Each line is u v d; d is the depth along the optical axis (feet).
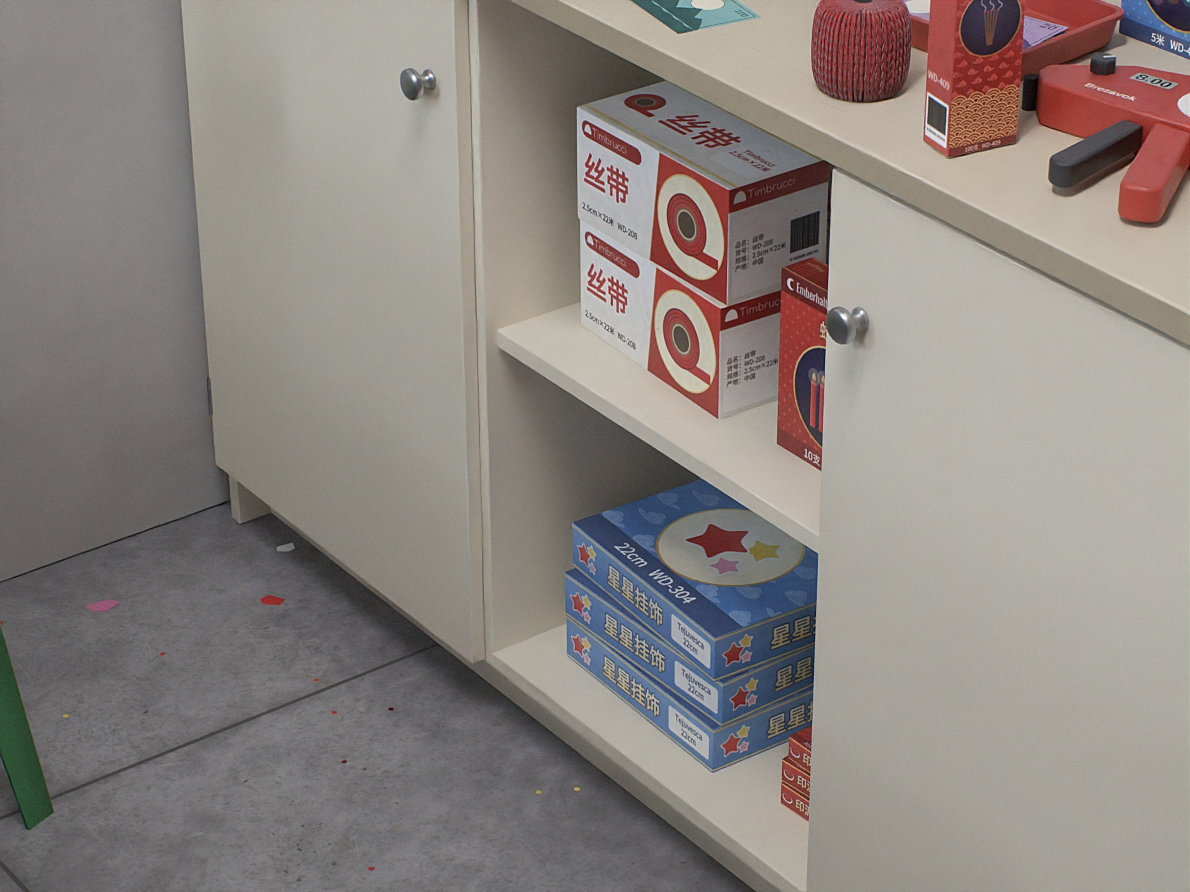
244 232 10.340
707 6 8.302
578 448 9.793
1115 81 7.549
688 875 9.385
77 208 10.422
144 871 9.413
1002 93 7.422
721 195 8.578
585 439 9.796
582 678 9.801
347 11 9.336
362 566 10.375
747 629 9.171
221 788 9.784
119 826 9.612
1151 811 7.372
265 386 10.561
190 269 10.807
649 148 8.800
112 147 10.409
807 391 8.562
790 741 9.097
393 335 9.714
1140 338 6.903
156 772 9.861
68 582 10.856
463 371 9.424
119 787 9.791
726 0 8.338
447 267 9.311
